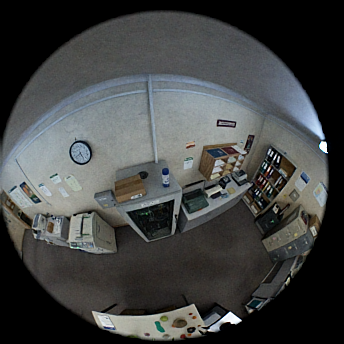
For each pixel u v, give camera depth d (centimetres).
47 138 53.7
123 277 119.5
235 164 146.0
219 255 148.3
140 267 142.7
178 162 143.4
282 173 108.7
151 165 121.4
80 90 43.3
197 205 151.0
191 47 15.2
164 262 152.9
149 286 109.3
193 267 138.7
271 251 92.5
